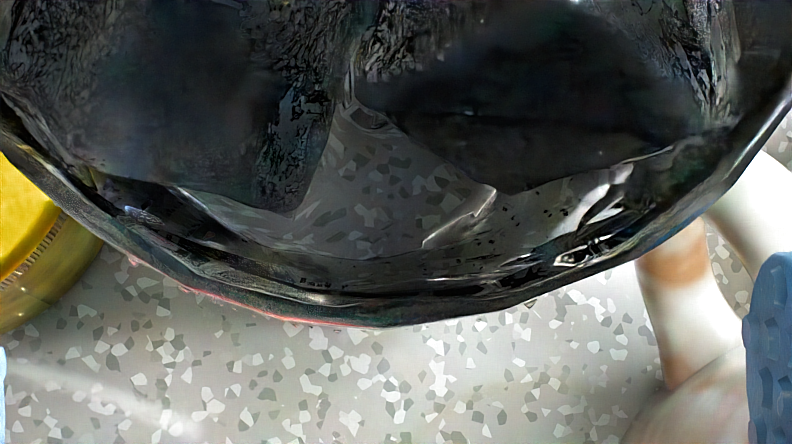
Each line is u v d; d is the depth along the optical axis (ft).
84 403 0.859
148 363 0.866
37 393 0.858
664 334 0.817
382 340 0.878
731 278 0.900
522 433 0.875
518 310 0.887
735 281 0.900
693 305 0.808
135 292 0.872
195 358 0.868
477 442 0.872
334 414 0.869
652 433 0.786
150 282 0.873
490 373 0.880
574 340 0.887
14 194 0.709
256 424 0.865
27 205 0.709
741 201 0.627
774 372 0.313
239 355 0.870
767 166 0.638
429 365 0.878
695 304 0.808
